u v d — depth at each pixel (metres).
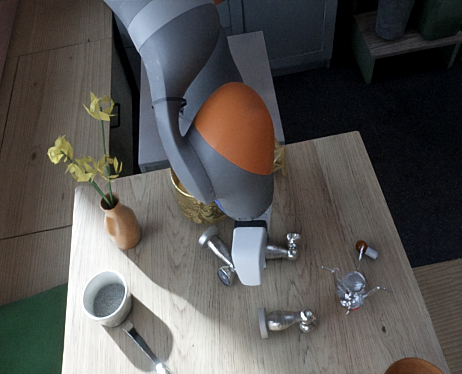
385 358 0.760
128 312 0.839
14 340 1.069
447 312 1.074
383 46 1.991
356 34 2.141
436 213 1.718
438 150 1.872
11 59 1.775
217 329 0.816
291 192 0.956
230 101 0.612
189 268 0.887
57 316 1.106
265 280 0.857
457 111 1.971
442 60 2.146
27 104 1.625
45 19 1.896
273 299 0.835
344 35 2.315
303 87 2.148
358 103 2.057
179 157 0.623
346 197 0.935
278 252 0.856
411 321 0.788
